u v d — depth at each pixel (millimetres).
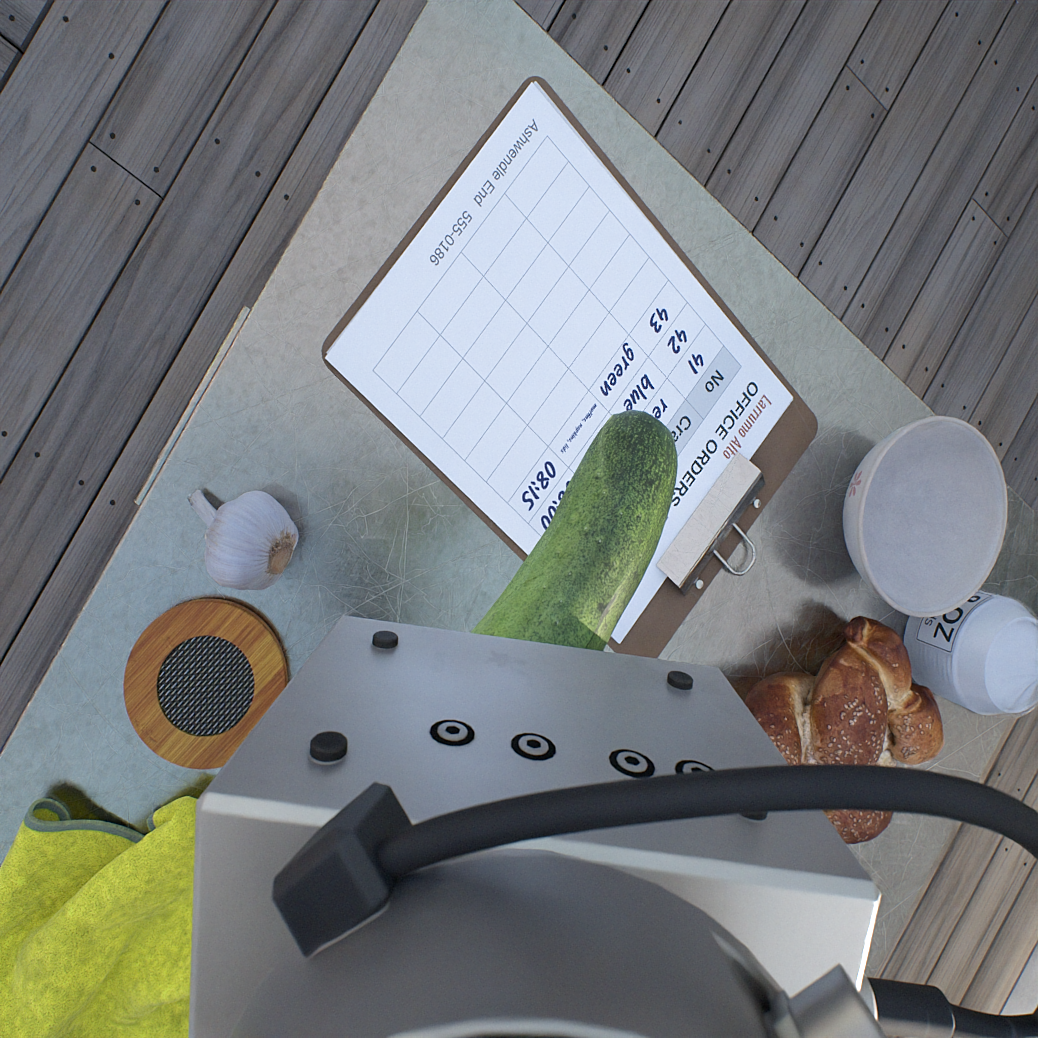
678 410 458
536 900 63
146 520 396
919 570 488
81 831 397
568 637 210
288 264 399
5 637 1153
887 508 502
